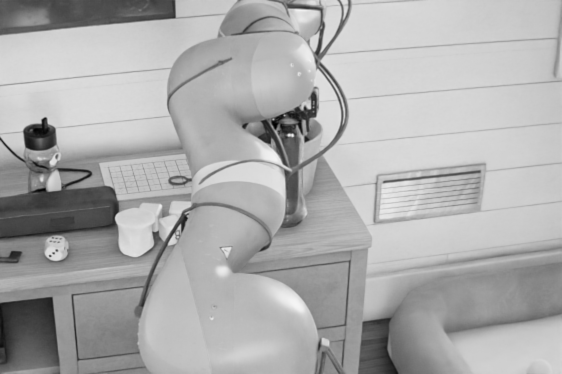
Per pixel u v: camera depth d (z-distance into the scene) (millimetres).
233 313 1515
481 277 2912
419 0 2644
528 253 3087
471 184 2926
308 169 2467
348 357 2549
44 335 2553
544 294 2912
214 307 1521
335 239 2358
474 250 3050
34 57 2552
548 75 2809
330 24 2636
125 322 2392
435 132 2836
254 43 1727
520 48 2755
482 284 2899
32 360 2477
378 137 2815
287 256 2353
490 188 2955
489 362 2790
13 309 2640
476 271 3062
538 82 2819
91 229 2415
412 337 2739
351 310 2482
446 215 2976
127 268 2300
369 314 3069
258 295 1533
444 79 2764
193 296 1539
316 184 2552
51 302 2661
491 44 2736
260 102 1722
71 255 2333
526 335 2877
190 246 1590
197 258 1574
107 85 2620
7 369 2452
